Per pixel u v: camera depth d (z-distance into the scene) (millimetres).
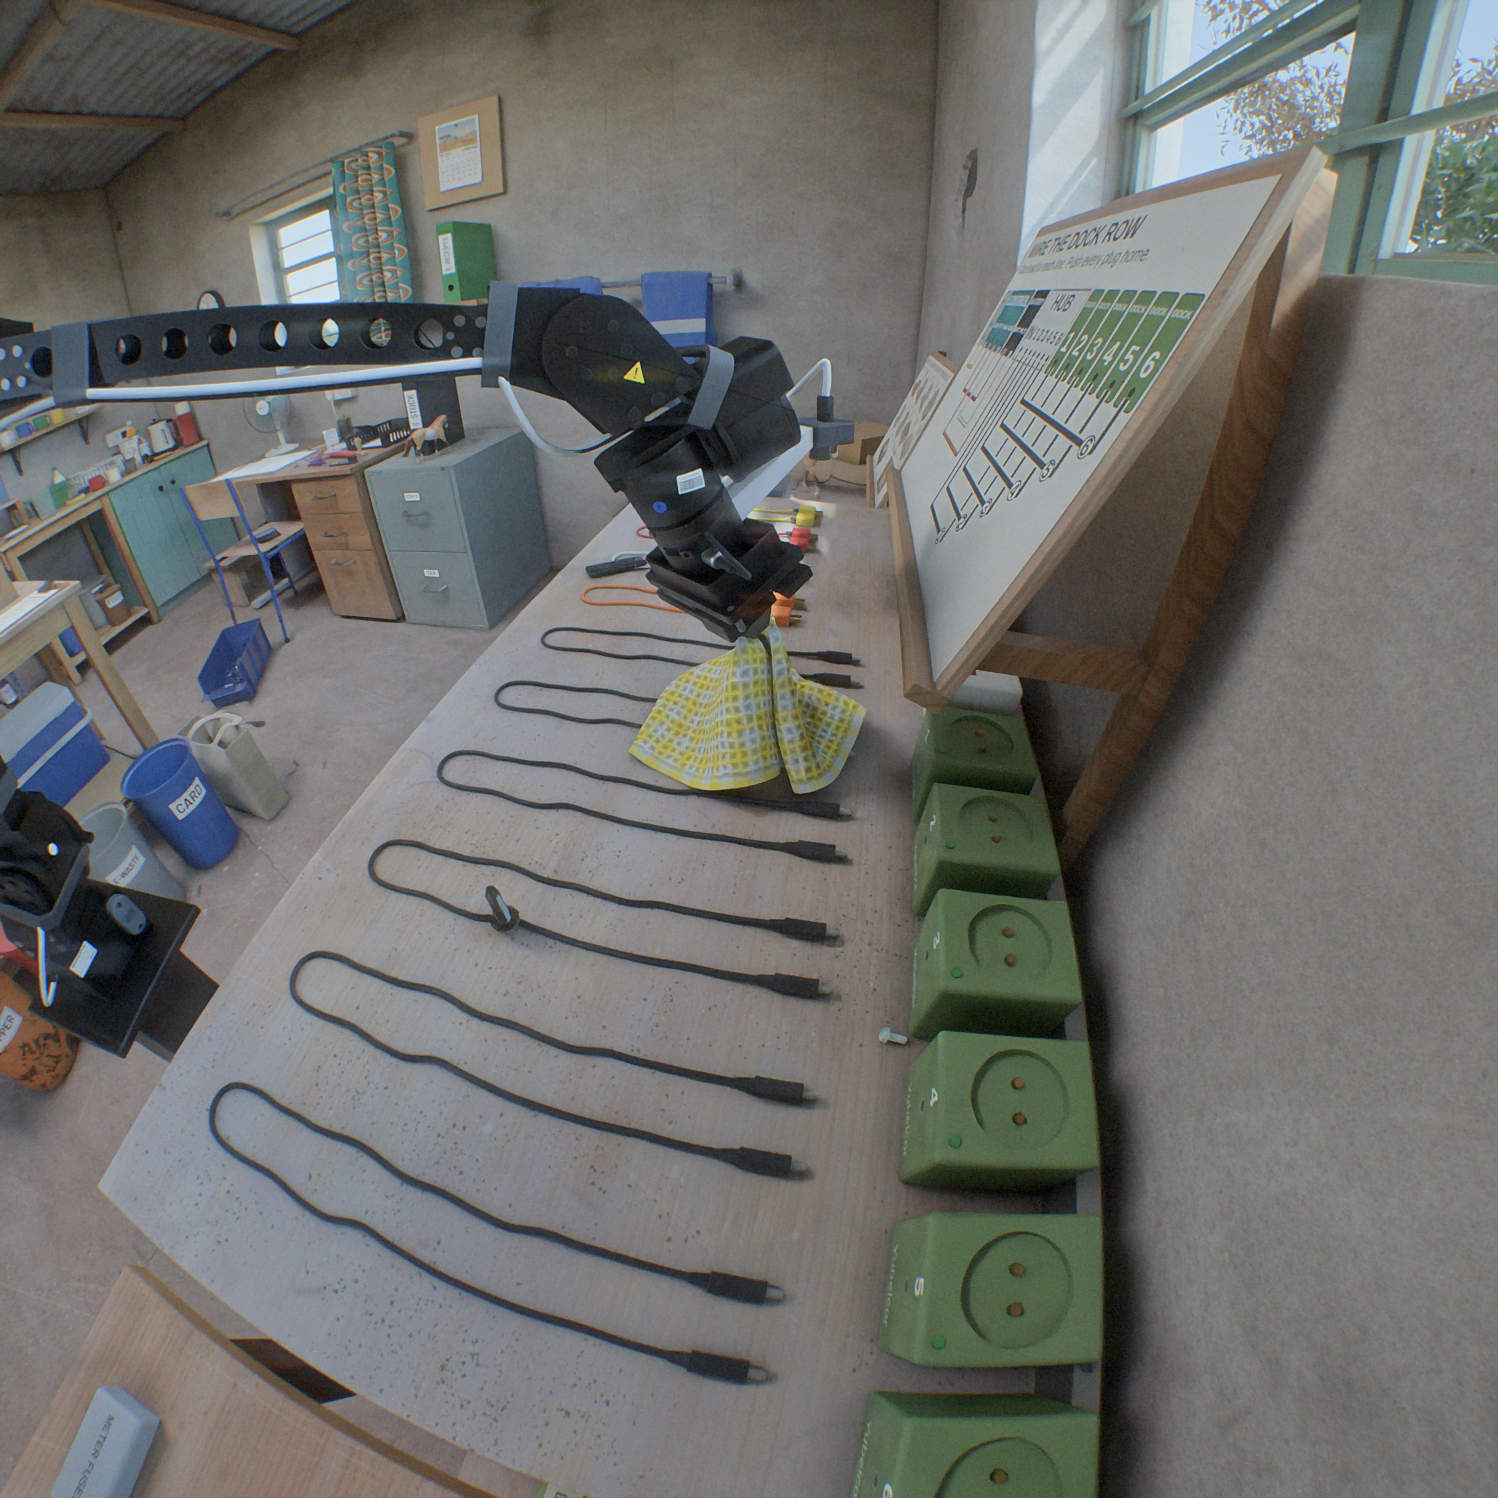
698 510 341
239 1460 123
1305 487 180
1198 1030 212
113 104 1078
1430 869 106
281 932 361
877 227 1628
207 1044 285
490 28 1281
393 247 1861
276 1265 191
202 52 1073
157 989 389
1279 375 171
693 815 462
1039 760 515
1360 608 151
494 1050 312
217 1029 295
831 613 708
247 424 2612
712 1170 262
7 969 858
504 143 1606
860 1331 192
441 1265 211
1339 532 161
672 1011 337
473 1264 214
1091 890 366
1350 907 140
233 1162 230
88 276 1820
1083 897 376
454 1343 180
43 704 1203
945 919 307
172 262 1982
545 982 350
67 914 331
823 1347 187
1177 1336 131
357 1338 172
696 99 1434
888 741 528
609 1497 128
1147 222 219
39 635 970
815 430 367
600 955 367
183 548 2748
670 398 290
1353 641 155
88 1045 902
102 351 169
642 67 1371
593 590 760
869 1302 204
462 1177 251
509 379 269
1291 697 192
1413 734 122
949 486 426
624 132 1545
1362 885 136
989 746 425
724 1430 156
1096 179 519
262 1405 152
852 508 1008
